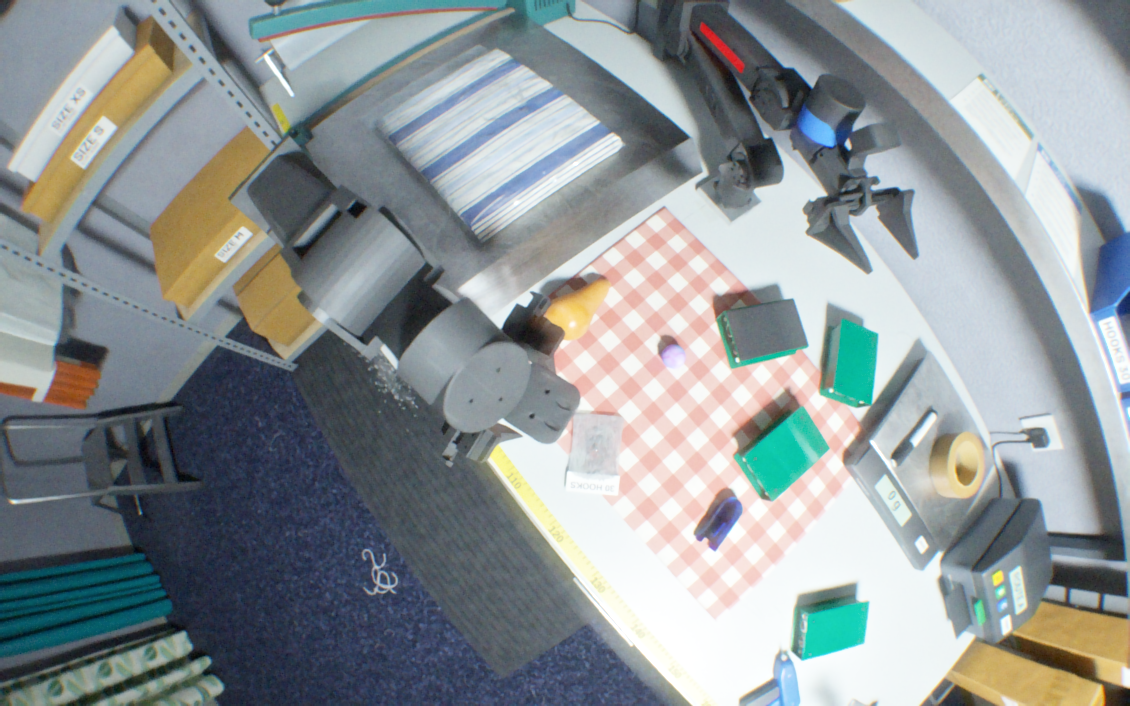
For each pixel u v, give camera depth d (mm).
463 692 1349
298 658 1360
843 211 367
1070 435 409
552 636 1385
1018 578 420
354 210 237
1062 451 437
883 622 567
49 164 314
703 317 660
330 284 205
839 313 661
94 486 1027
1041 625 411
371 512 1466
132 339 1137
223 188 876
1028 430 507
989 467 562
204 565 1421
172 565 1415
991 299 489
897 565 584
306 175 266
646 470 623
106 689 711
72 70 244
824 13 265
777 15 491
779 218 691
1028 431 508
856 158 366
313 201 241
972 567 488
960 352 618
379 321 254
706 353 650
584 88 682
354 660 1366
